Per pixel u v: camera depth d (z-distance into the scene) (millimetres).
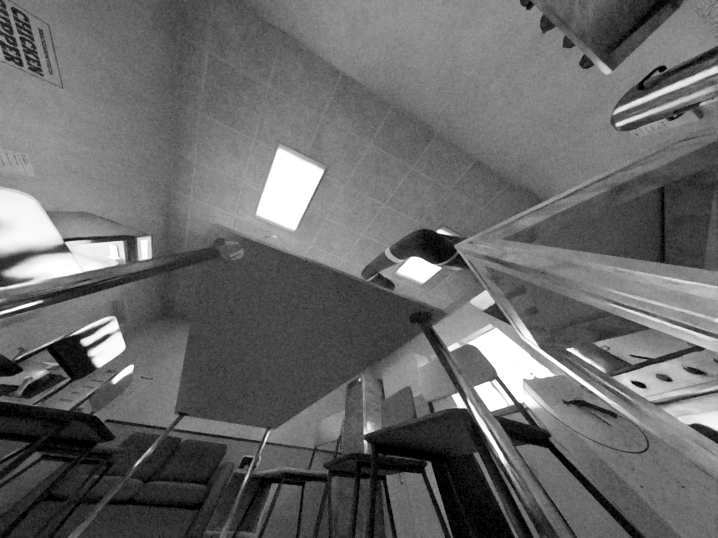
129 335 2793
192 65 1490
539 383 949
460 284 2755
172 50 1422
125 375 991
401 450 512
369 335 631
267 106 1625
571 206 200
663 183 183
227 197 2106
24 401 1845
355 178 1944
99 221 1509
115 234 1444
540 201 2020
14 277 470
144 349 2707
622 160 1143
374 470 442
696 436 203
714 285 84
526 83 969
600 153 1164
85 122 1267
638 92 626
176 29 1374
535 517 185
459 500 475
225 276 495
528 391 994
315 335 642
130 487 1338
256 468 2018
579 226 246
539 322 312
